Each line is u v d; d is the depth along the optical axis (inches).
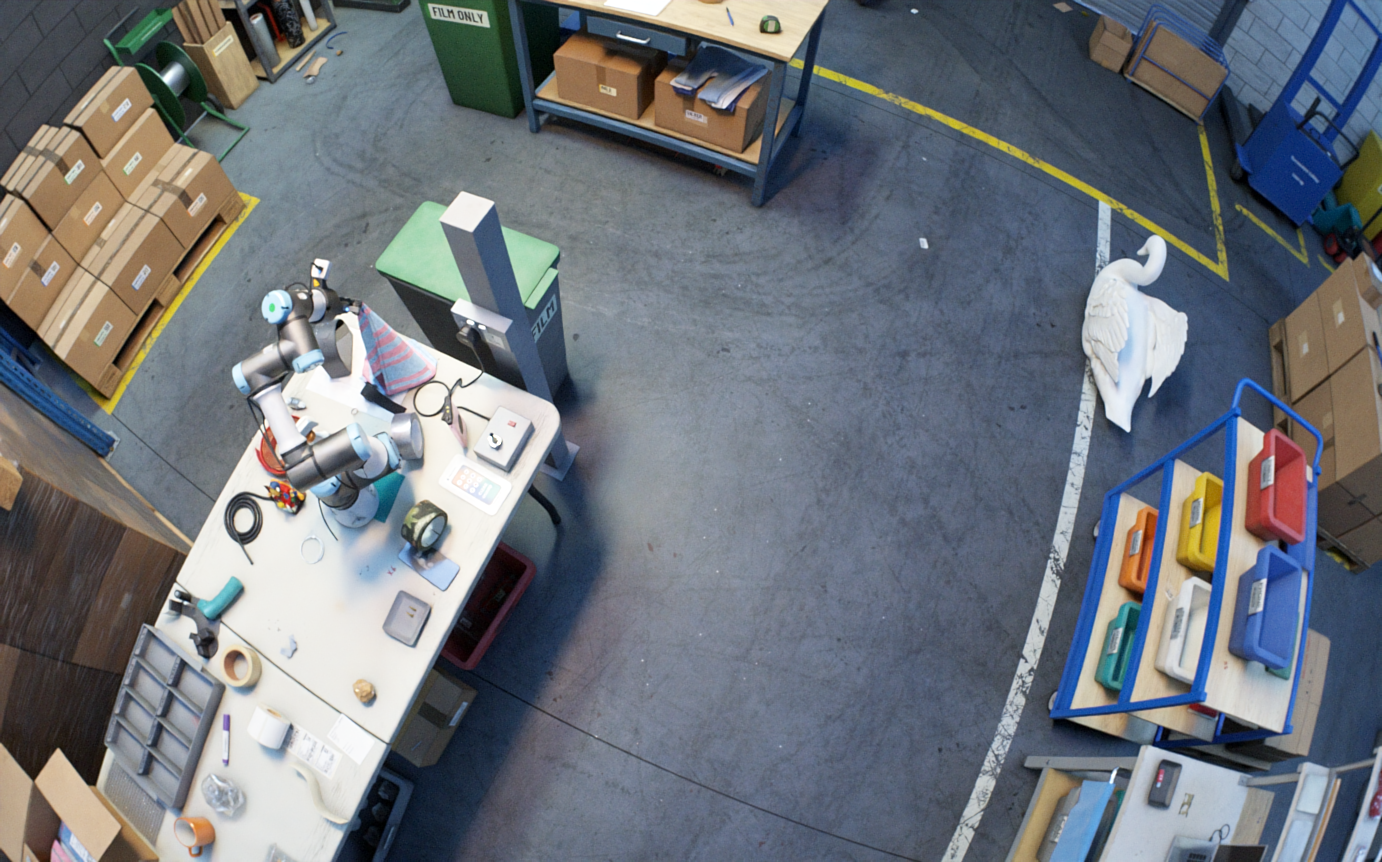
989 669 83.93
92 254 92.33
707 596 88.22
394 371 64.23
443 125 122.42
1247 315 110.52
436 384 67.38
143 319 104.76
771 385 100.53
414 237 75.61
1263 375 104.52
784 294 106.96
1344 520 78.97
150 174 99.79
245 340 102.71
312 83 130.43
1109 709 63.03
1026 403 100.26
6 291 76.04
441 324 82.70
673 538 91.27
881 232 112.79
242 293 106.63
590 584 88.57
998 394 100.77
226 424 96.45
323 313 49.63
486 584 87.97
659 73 109.53
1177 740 65.65
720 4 88.12
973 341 104.51
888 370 101.95
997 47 140.11
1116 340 90.94
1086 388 101.66
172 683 52.47
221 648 55.56
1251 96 142.59
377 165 118.29
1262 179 118.15
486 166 117.55
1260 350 107.02
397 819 68.22
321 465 46.57
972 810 75.91
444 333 85.31
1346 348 78.27
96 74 91.09
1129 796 50.27
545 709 81.83
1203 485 65.69
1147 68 134.23
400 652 56.72
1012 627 86.23
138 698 50.84
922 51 136.33
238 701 53.59
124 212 96.11
